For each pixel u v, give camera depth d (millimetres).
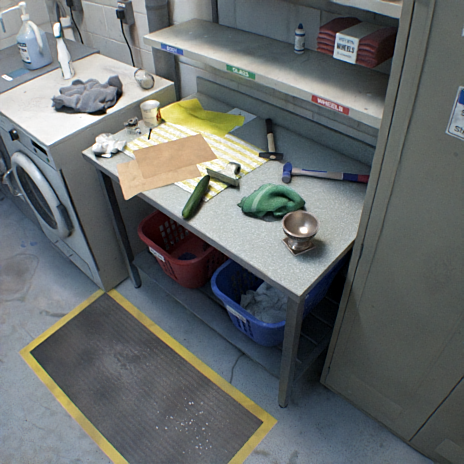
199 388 1904
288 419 1795
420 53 786
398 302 1232
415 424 1521
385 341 1376
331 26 1135
